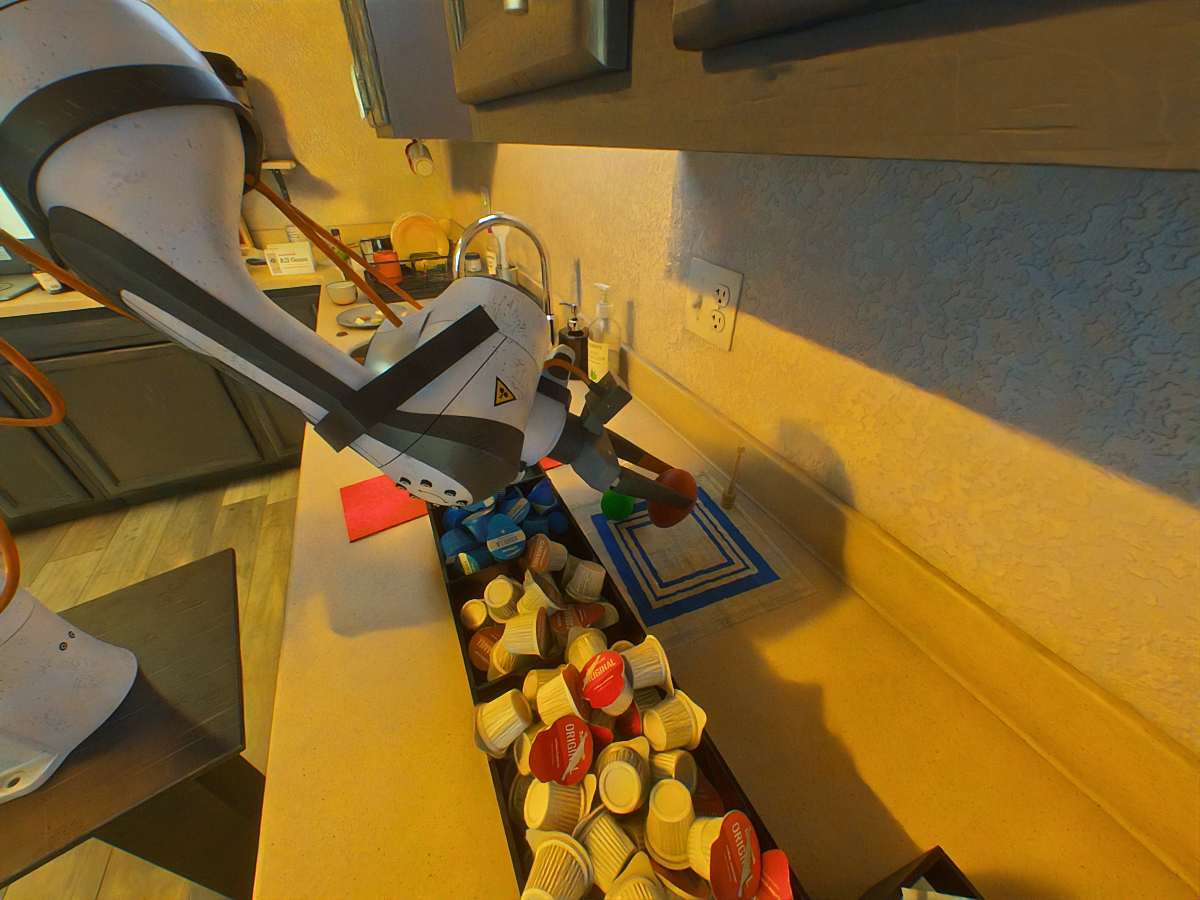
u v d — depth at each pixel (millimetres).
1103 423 317
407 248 1600
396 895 315
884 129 128
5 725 412
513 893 316
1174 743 322
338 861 330
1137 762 335
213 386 1762
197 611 592
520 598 381
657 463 555
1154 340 286
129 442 1740
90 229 189
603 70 231
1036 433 353
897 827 348
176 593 615
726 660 459
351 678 441
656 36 203
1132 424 304
